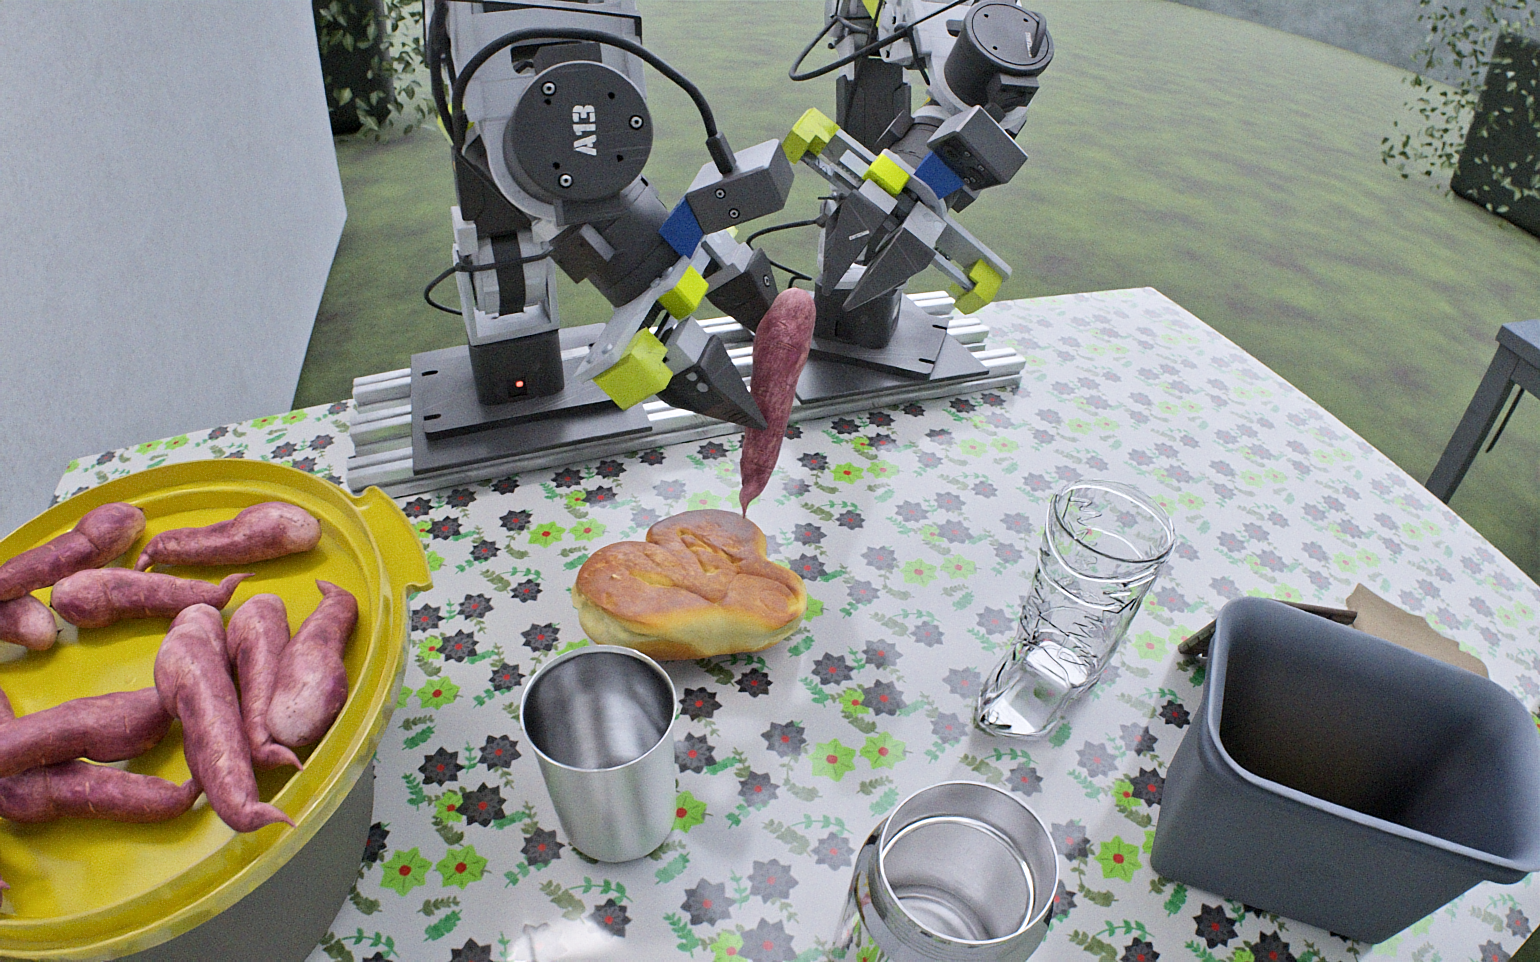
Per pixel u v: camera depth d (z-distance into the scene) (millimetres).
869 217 462
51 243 836
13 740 252
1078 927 404
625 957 388
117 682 344
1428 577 633
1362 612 575
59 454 831
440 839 432
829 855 440
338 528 425
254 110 1845
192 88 1381
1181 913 406
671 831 449
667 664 546
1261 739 439
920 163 473
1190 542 663
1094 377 876
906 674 546
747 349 822
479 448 666
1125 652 565
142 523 416
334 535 432
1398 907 345
